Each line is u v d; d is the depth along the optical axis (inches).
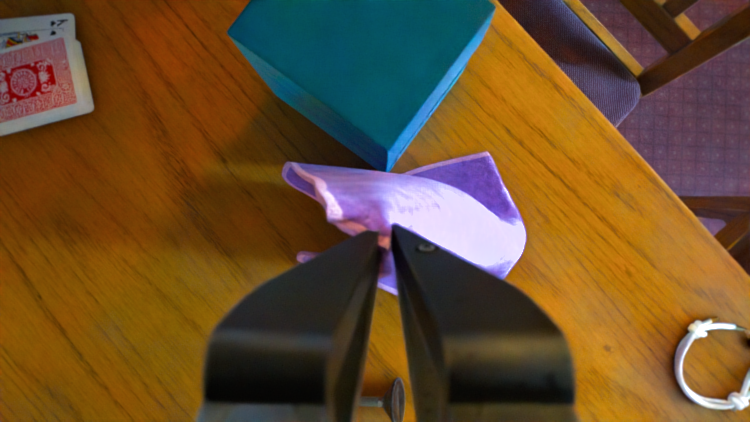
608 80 26.42
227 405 2.78
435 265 4.10
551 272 14.97
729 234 28.70
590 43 26.66
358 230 5.37
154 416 15.00
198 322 15.06
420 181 9.10
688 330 14.87
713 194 43.96
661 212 14.98
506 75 15.15
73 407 15.04
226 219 15.14
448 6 10.25
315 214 15.11
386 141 10.19
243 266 15.09
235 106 15.23
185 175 15.19
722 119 44.12
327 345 2.82
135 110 15.27
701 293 14.89
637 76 27.54
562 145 15.07
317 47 10.27
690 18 44.41
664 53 44.36
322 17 10.28
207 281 15.10
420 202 7.08
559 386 2.73
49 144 15.28
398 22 10.26
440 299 3.38
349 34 10.27
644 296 14.91
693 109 44.18
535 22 26.38
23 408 15.06
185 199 15.17
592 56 26.53
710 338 14.85
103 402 15.03
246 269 15.09
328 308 3.24
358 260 4.28
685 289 14.90
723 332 14.85
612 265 14.95
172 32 15.32
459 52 10.23
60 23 15.04
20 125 14.88
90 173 15.23
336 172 10.55
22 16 15.40
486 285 3.60
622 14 44.50
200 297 15.08
